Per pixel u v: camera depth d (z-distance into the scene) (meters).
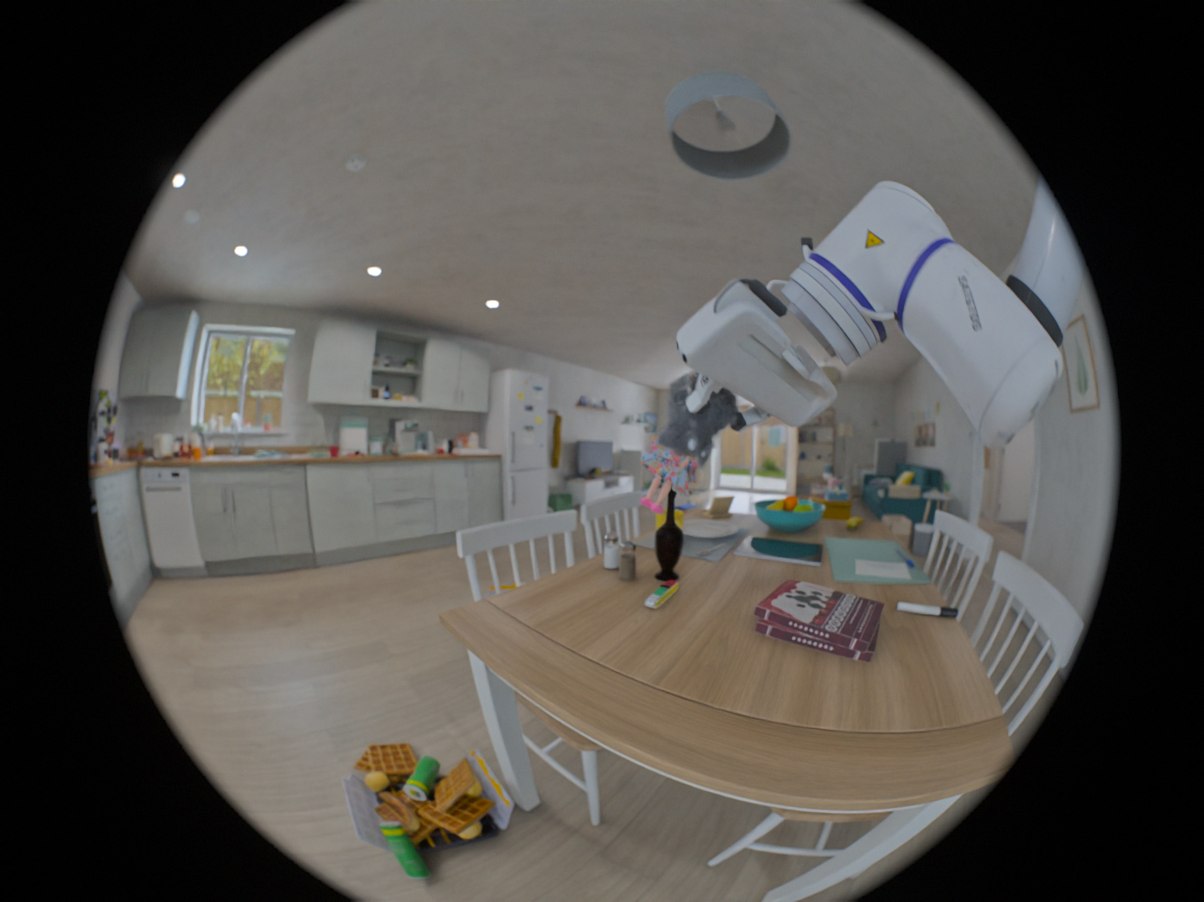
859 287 0.165
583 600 0.549
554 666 0.350
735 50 0.342
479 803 0.410
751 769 0.163
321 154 0.533
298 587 1.376
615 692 0.302
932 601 0.329
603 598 0.559
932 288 0.108
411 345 2.932
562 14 0.249
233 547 1.113
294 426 1.969
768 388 0.274
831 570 0.590
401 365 2.760
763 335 0.222
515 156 0.963
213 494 1.005
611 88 0.611
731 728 0.225
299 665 0.737
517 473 3.446
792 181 0.961
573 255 1.898
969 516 1.531
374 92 0.366
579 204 1.360
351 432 2.232
